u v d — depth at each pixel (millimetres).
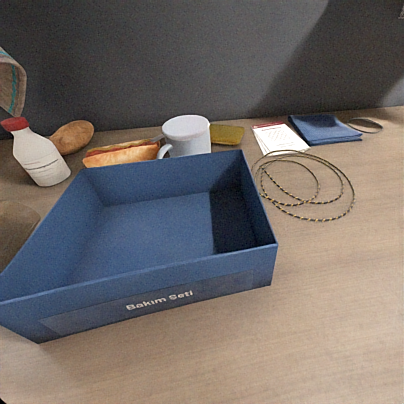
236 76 555
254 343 200
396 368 187
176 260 265
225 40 501
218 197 356
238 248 277
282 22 497
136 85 528
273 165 432
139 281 181
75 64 482
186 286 202
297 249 277
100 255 274
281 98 612
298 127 549
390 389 177
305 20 503
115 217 325
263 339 202
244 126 585
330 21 512
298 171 414
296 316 216
